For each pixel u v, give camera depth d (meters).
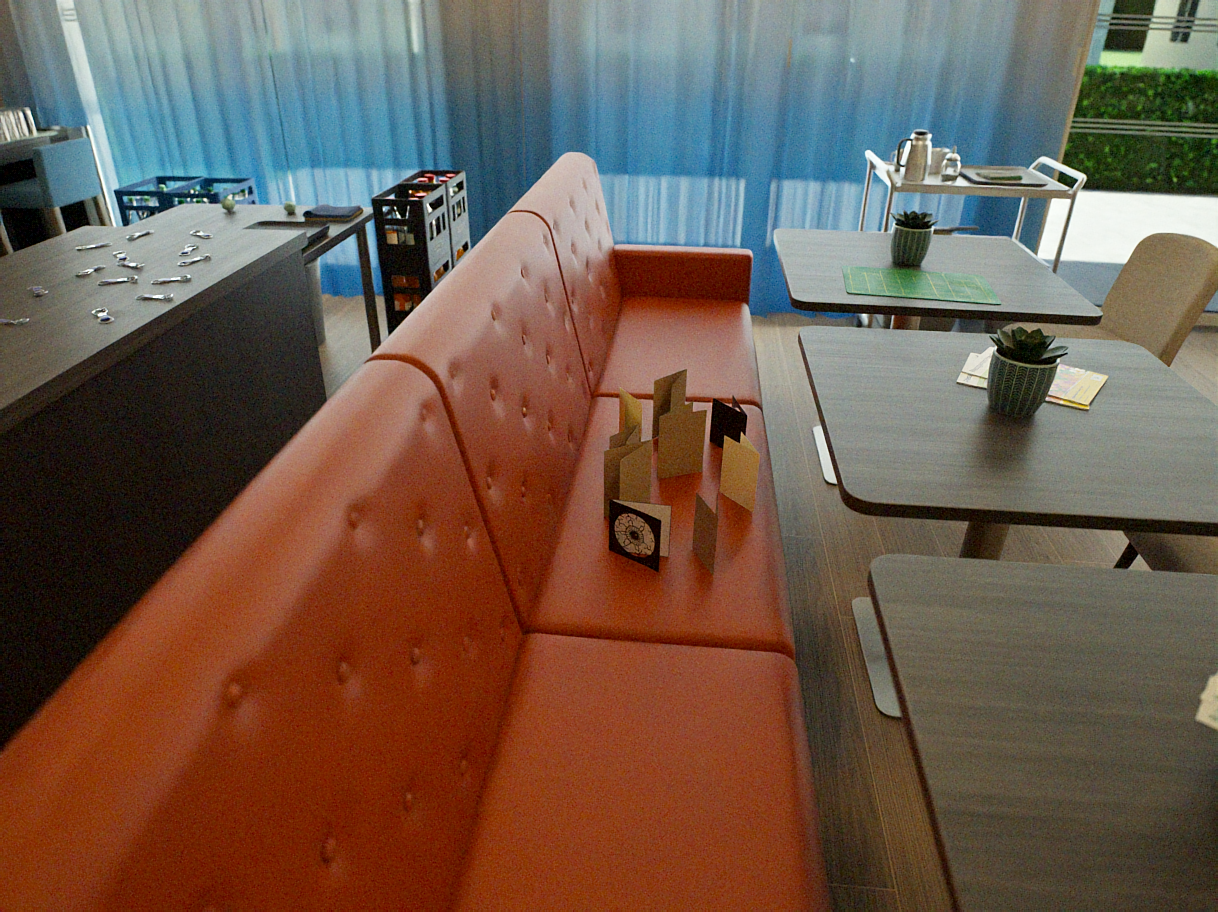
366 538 1.039
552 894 1.100
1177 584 1.220
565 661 1.500
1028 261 2.789
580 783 1.262
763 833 1.185
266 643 0.809
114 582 1.798
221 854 0.700
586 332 2.563
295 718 0.831
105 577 1.767
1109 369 1.955
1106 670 1.060
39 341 1.725
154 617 0.768
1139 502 1.425
